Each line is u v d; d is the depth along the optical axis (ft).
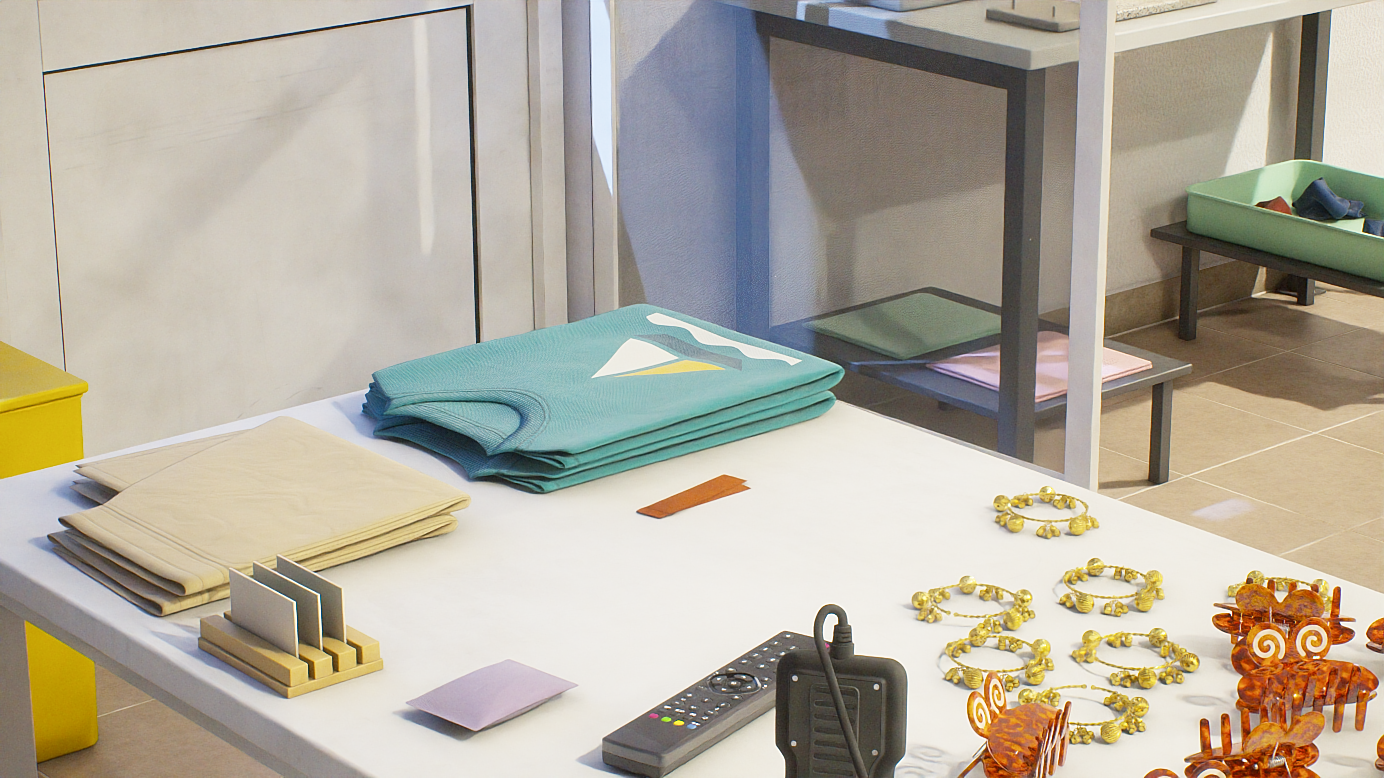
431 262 15.274
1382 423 16.663
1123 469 15.981
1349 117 19.293
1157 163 18.178
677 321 9.123
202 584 7.280
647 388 8.564
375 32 14.718
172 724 12.981
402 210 15.079
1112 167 17.920
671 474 8.230
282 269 14.696
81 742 12.713
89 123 13.814
